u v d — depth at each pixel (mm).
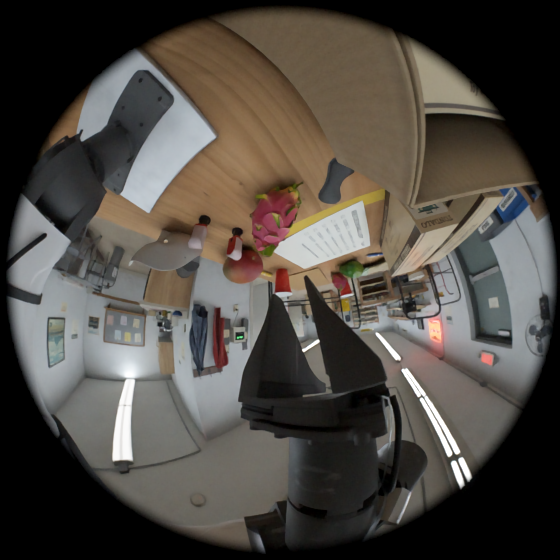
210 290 1464
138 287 1843
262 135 92
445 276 1250
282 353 77
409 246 150
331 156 119
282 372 68
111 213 99
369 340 5101
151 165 74
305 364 91
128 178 67
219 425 833
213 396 1000
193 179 132
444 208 74
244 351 1634
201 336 1089
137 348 1455
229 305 1659
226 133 81
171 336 2011
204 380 1014
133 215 140
